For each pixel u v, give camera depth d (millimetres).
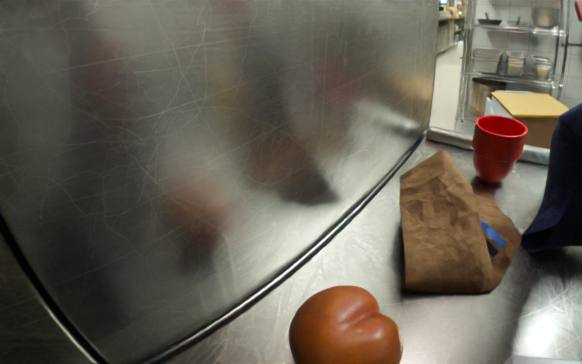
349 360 100
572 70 1764
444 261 195
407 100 435
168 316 132
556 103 1316
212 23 160
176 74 144
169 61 141
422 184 284
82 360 77
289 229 231
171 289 137
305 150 238
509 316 139
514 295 159
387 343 109
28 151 84
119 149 120
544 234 220
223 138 171
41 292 77
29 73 86
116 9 117
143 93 130
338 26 261
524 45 2055
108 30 114
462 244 203
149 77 132
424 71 495
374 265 237
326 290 159
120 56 120
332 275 227
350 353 104
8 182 74
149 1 129
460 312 160
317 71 242
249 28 182
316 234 268
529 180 336
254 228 196
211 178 165
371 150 347
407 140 463
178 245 144
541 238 217
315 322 128
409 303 183
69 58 101
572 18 1729
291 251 236
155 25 133
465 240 205
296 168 231
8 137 77
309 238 258
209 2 157
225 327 160
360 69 300
